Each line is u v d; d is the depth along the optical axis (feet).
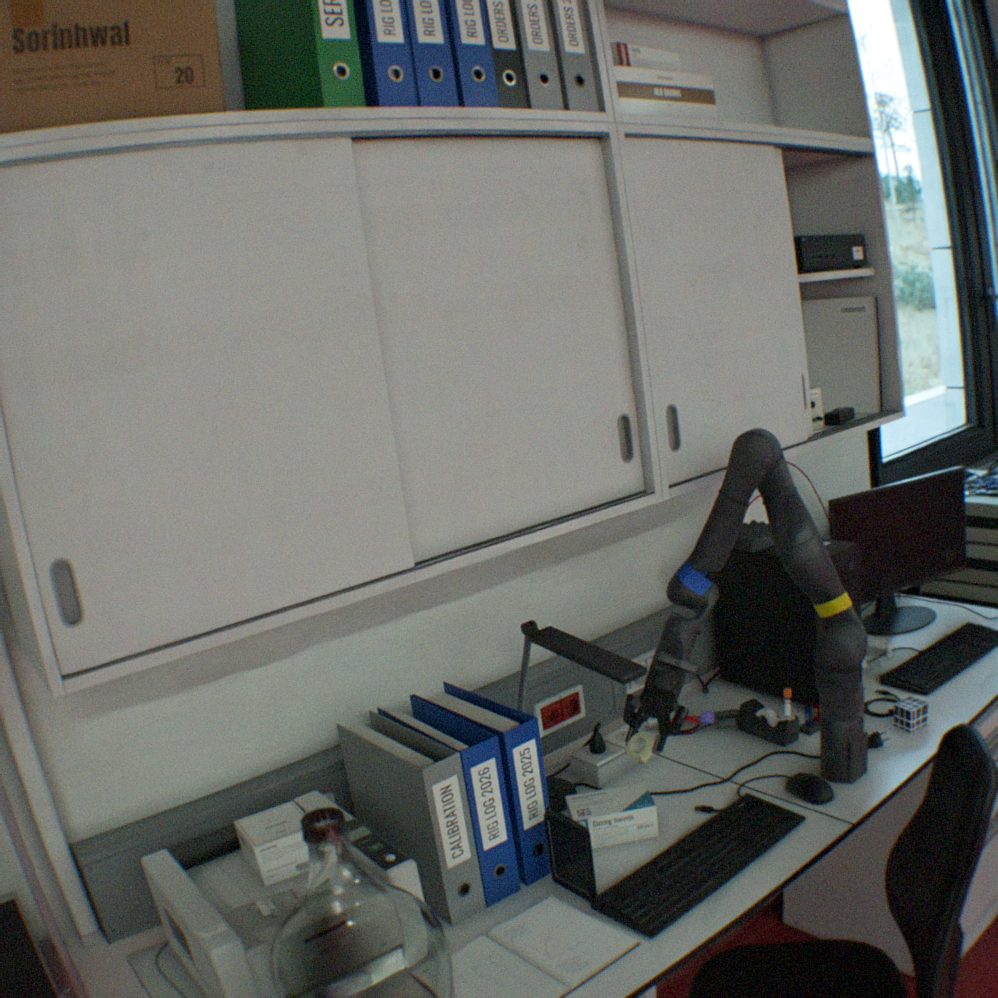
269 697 5.709
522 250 5.336
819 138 6.898
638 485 6.033
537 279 5.417
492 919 5.068
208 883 4.699
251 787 5.528
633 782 6.409
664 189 5.898
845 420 7.590
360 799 5.576
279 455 4.484
